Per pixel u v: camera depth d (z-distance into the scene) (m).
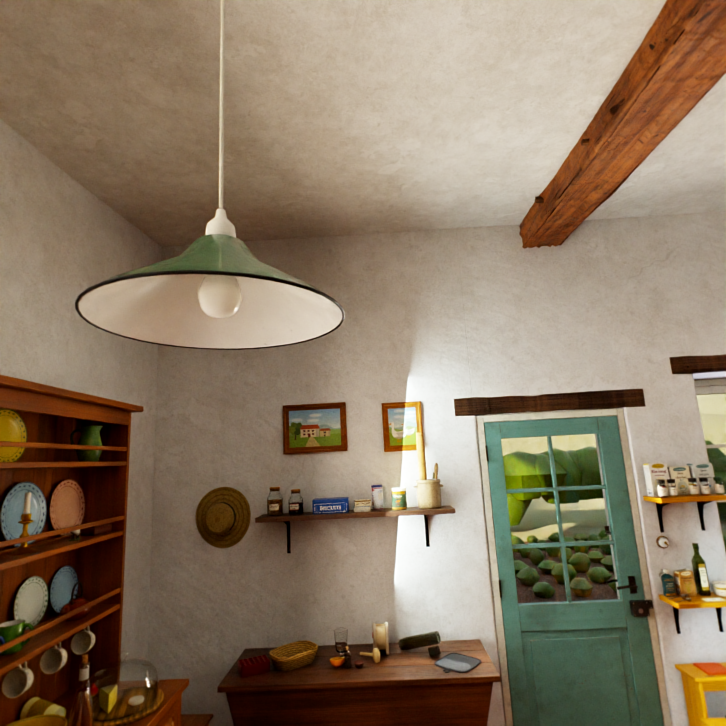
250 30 1.641
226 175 2.535
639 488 3.057
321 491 3.125
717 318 3.250
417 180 2.700
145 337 0.724
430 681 2.367
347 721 2.399
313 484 3.135
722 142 2.466
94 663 2.234
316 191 2.768
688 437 3.107
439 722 2.387
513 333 3.281
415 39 1.715
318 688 2.379
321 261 3.432
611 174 2.437
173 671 2.950
